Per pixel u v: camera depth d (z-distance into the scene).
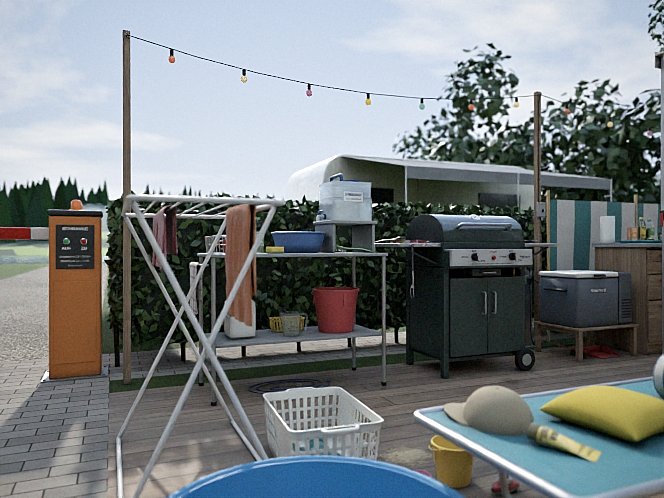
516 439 1.354
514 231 3.530
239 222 1.826
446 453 1.802
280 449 1.933
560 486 1.090
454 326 3.309
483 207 4.588
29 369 3.578
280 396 2.211
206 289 3.628
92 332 3.365
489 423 1.403
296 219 3.970
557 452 1.269
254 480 1.521
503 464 1.193
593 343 4.497
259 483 1.525
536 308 4.447
